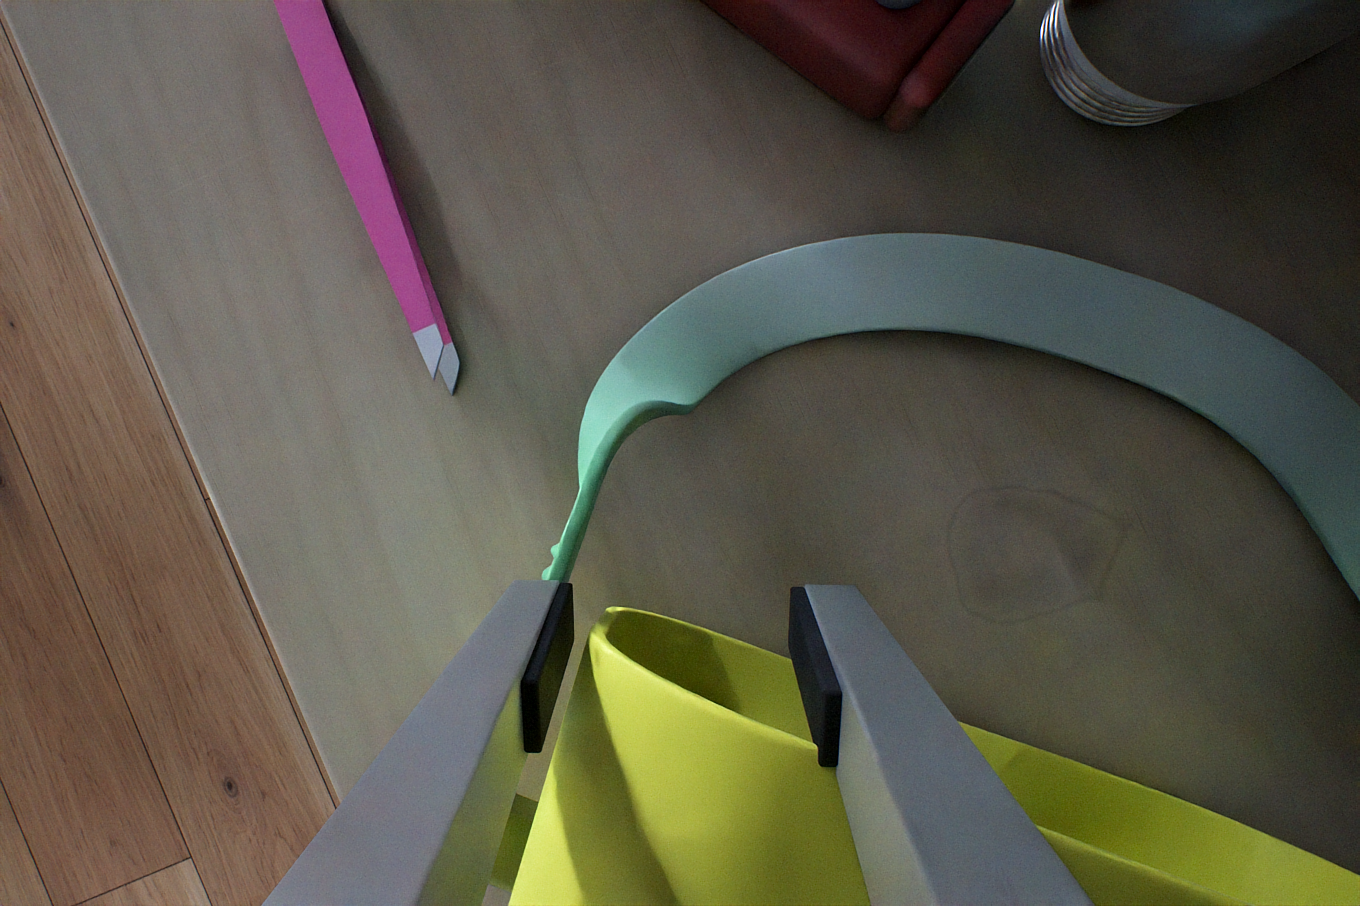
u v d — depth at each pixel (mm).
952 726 83
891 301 169
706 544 178
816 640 106
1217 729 169
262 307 187
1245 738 168
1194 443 168
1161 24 131
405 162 183
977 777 74
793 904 99
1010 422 171
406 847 67
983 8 150
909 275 169
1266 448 163
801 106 174
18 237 1129
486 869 83
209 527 1110
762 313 173
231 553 1107
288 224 186
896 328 170
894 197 173
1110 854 95
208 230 187
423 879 63
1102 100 160
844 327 171
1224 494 168
